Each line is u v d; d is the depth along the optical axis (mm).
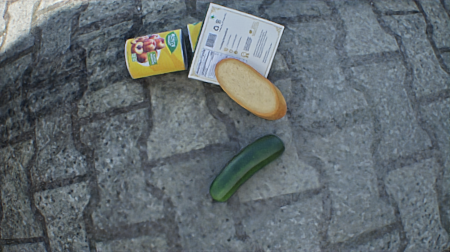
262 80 476
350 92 542
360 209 491
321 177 509
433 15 595
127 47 481
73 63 561
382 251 470
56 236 479
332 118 533
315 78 548
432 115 530
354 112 535
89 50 571
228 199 501
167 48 481
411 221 481
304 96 542
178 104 538
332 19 583
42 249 472
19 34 591
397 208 491
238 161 467
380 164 512
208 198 498
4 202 492
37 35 588
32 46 581
